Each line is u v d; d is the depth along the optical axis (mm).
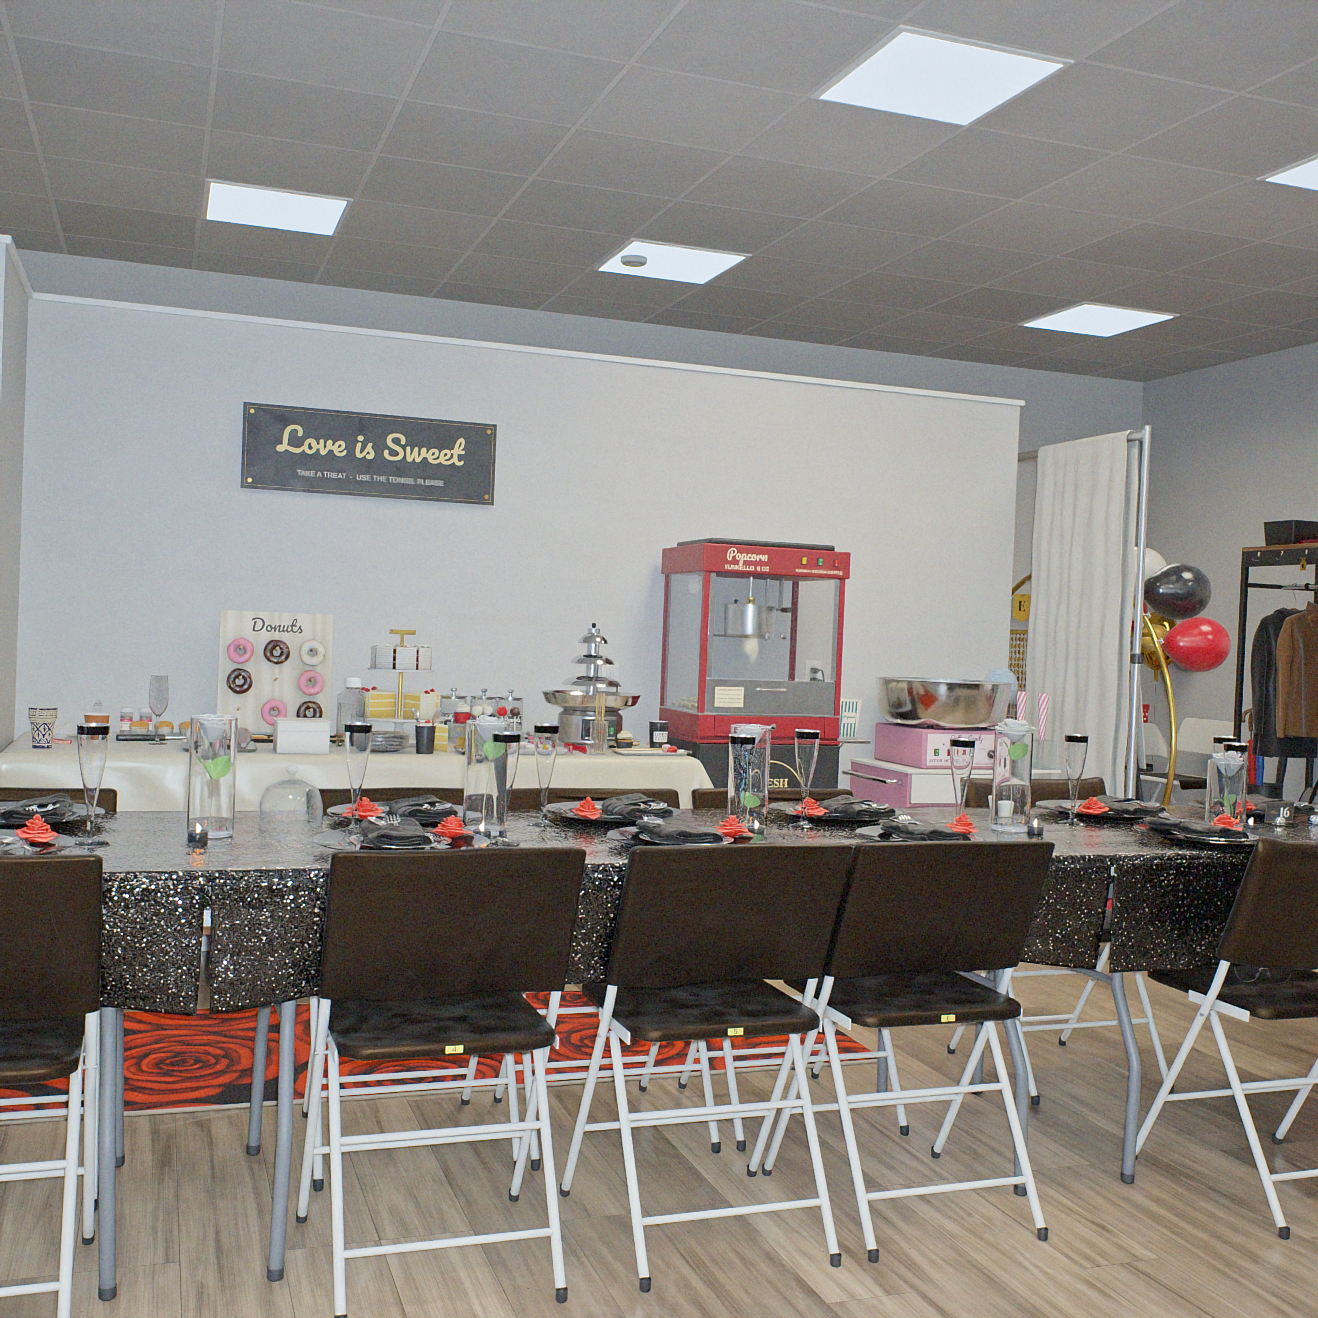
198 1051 3754
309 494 4989
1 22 4267
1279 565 7322
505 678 5248
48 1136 3123
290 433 4933
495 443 5180
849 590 5719
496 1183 2961
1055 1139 3362
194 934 2362
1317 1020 4566
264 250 6802
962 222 5897
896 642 5799
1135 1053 3107
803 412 5626
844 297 7272
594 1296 2477
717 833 2782
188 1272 2506
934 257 6450
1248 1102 3699
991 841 2800
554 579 5300
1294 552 7226
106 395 4754
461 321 7713
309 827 2903
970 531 5901
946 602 5873
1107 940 3638
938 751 5304
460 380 5158
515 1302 2443
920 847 2731
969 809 3682
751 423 5552
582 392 5315
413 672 4786
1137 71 4290
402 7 4050
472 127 5005
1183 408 8869
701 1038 2619
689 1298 2484
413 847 2576
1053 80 4384
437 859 2413
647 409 5404
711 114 4787
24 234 6686
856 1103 3036
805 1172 3091
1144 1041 4239
